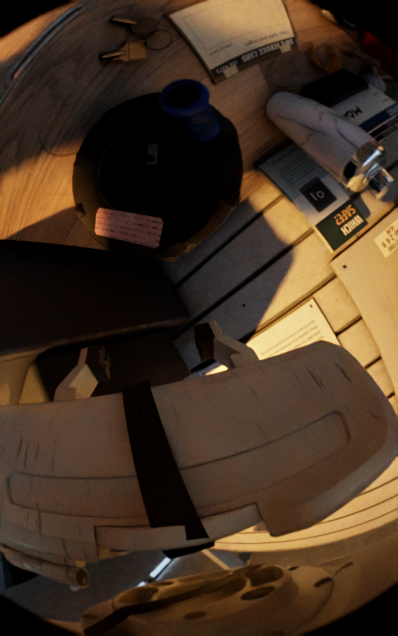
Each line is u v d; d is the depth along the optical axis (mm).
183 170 129
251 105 180
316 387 76
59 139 126
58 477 53
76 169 145
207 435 67
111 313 309
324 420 65
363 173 141
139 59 81
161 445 58
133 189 172
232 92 153
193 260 502
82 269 310
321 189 279
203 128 90
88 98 102
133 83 107
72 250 314
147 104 106
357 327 332
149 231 157
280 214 387
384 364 301
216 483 54
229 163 120
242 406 75
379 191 145
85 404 80
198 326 130
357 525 279
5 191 132
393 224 248
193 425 71
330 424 63
